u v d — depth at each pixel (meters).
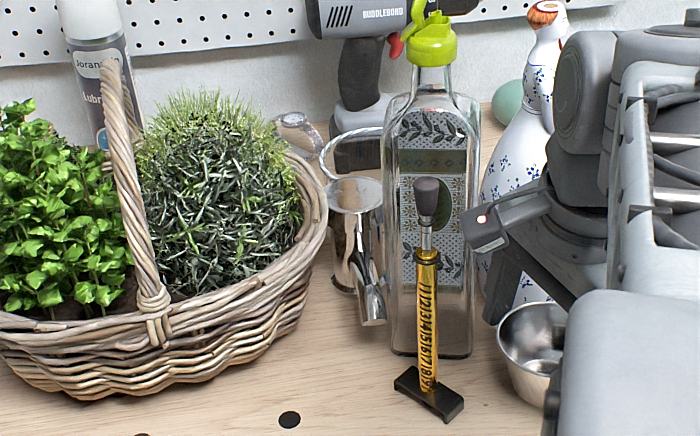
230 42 1.025
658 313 0.175
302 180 0.787
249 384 0.751
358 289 0.744
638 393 0.156
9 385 0.769
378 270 0.830
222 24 1.011
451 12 0.934
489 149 1.041
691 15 0.424
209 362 0.707
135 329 0.654
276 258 0.739
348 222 0.778
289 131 1.103
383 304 0.731
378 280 0.756
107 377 0.694
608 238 0.352
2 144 0.622
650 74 0.388
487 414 0.710
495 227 0.542
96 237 0.650
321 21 0.913
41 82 1.051
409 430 0.700
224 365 0.733
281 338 0.794
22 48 1.000
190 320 0.664
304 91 1.100
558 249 0.577
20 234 0.662
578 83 0.492
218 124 0.745
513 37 1.095
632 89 0.379
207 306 0.663
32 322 0.654
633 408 0.154
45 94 1.060
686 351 0.163
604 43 0.488
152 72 1.060
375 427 0.705
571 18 1.092
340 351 0.776
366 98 0.984
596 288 0.571
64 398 0.752
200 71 1.067
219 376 0.760
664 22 1.112
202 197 0.670
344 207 0.780
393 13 0.914
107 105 0.653
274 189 0.681
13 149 0.598
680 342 0.165
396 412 0.716
